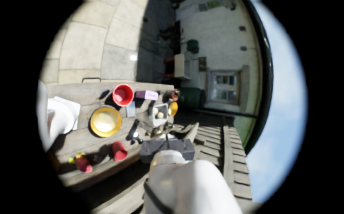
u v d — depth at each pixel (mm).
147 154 128
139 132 482
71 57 286
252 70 893
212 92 1743
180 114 1666
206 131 899
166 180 60
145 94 354
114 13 445
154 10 966
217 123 1128
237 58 1037
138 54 1103
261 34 415
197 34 1415
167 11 1288
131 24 765
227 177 253
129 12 610
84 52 406
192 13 1332
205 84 1629
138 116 466
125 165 288
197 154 476
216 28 1075
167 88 689
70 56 271
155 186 57
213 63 1402
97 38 467
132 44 944
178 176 56
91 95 217
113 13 431
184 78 1618
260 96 833
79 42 295
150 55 1328
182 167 69
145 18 910
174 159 103
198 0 943
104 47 604
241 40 841
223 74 1479
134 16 722
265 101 702
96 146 232
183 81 1984
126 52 910
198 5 1094
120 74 934
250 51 802
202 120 1302
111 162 275
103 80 736
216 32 1117
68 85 119
